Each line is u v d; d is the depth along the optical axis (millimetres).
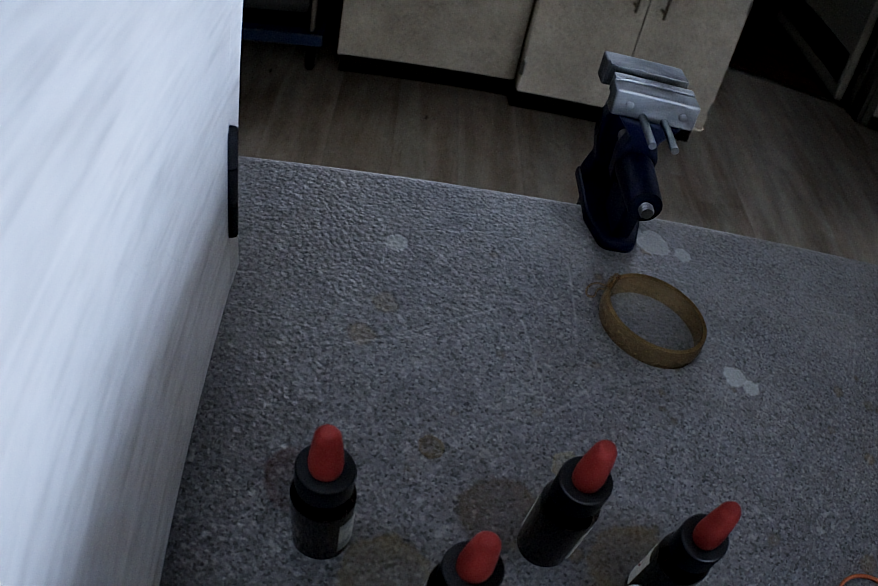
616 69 427
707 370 409
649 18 2118
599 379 392
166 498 258
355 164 2108
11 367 118
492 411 367
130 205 182
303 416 347
